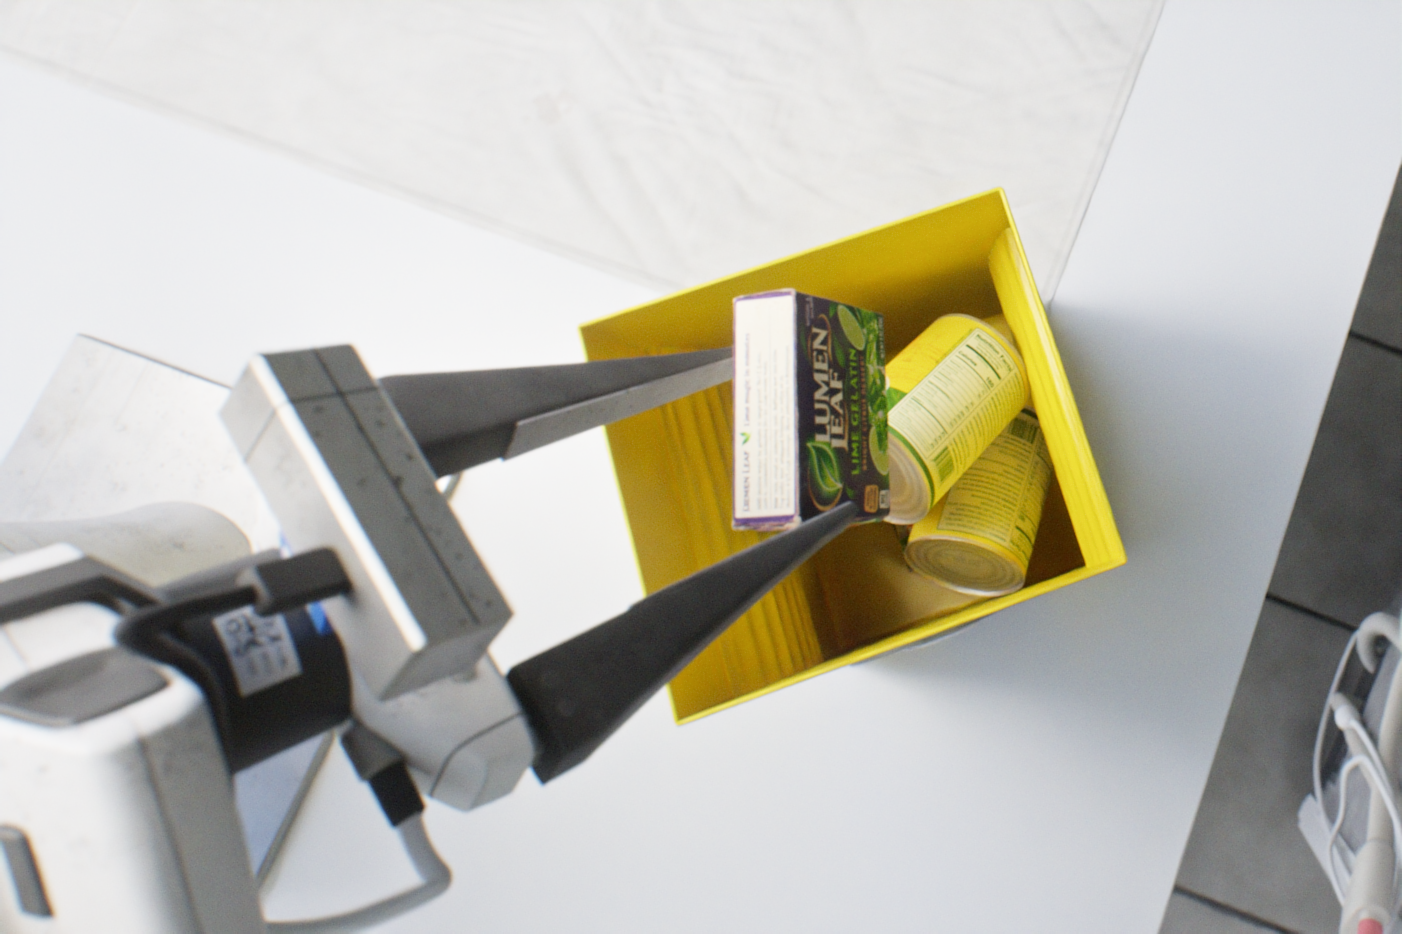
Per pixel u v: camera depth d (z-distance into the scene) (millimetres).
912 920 799
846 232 906
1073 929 801
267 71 921
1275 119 939
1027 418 759
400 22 934
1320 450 1726
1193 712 835
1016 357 699
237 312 879
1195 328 899
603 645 352
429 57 928
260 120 912
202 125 910
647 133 919
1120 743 829
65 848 230
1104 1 957
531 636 833
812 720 826
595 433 867
